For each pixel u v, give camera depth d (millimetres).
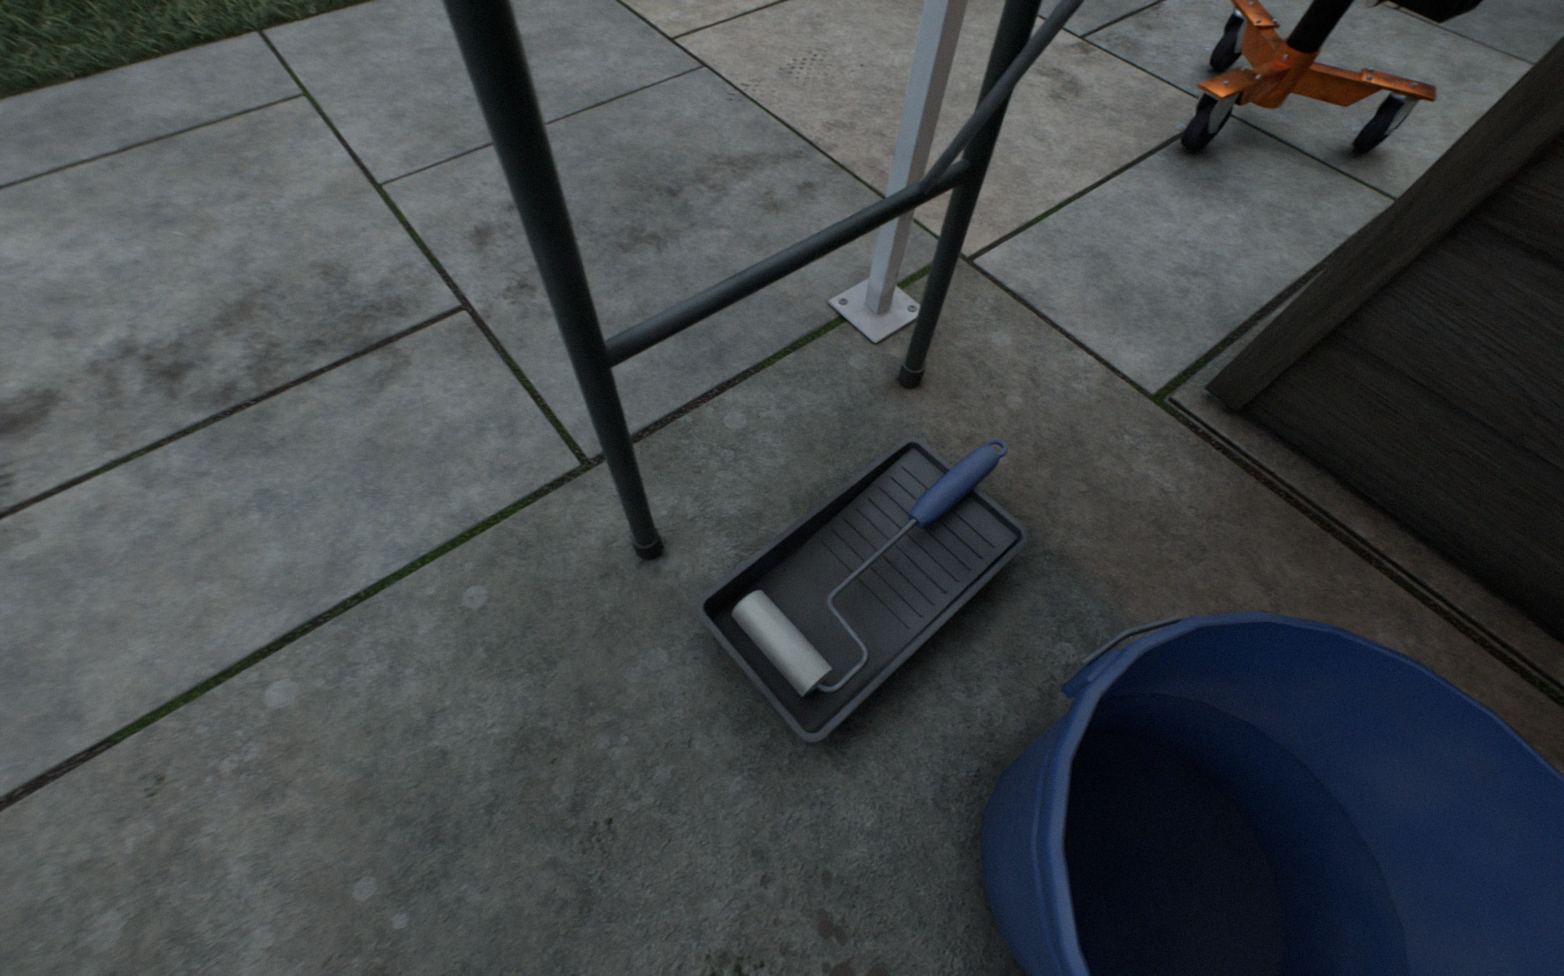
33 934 428
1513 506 527
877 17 1108
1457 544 576
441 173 856
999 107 413
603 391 366
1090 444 656
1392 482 591
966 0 463
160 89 939
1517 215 435
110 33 1008
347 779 481
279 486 608
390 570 568
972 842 470
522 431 647
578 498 608
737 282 383
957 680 530
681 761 493
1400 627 564
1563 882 298
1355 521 612
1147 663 360
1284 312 574
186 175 841
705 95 969
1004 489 626
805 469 632
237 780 478
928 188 430
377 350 696
